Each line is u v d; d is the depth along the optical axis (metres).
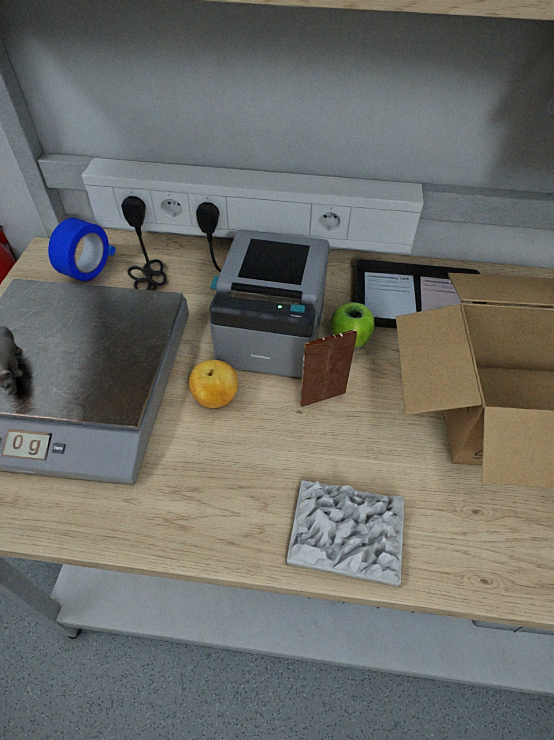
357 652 1.226
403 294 1.005
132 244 1.102
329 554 0.661
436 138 0.902
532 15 0.472
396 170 0.957
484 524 0.710
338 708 1.318
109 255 1.077
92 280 1.025
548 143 0.885
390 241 0.944
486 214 0.946
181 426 0.806
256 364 0.853
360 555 0.645
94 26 0.831
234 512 0.716
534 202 0.916
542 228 0.955
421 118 0.879
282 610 1.284
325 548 0.658
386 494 0.736
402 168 0.953
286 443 0.789
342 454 0.778
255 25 0.801
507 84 0.821
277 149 0.954
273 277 0.811
